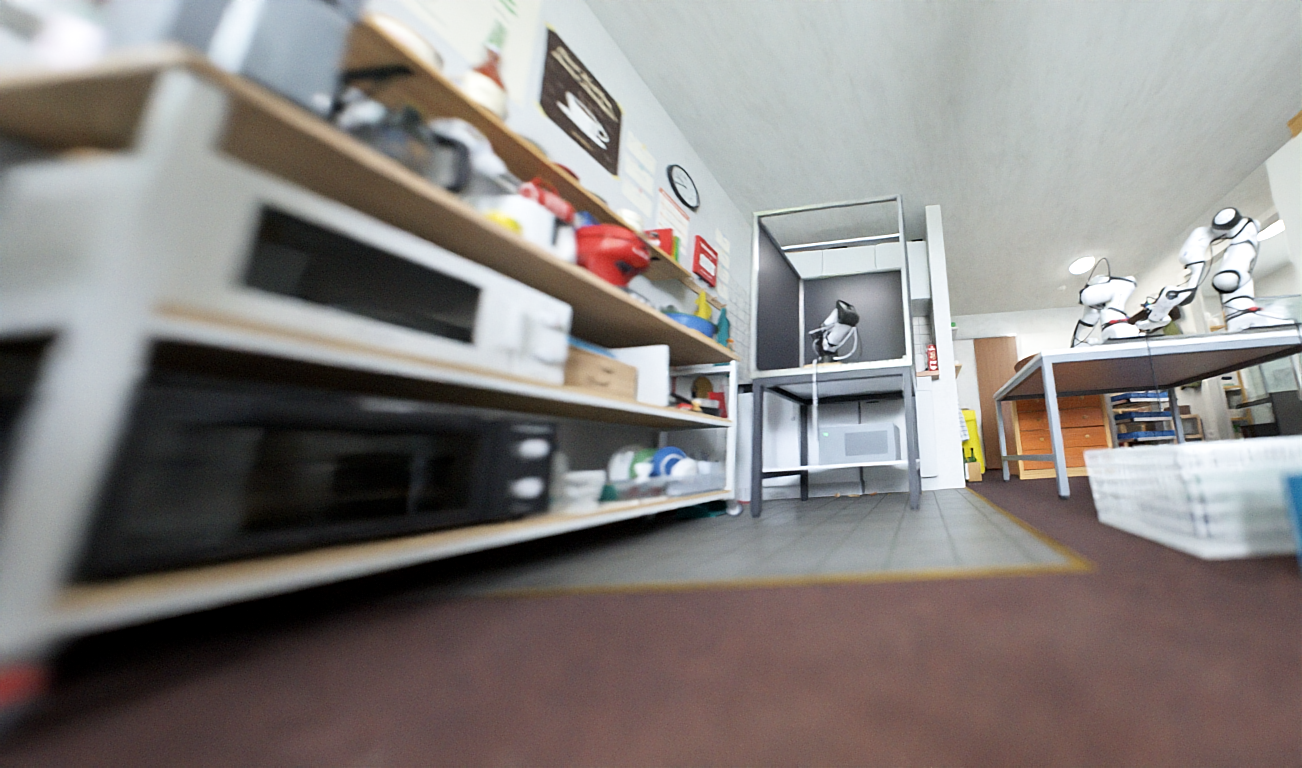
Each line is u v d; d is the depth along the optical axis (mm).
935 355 2345
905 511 1287
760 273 1628
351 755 257
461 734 272
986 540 780
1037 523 929
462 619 507
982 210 2560
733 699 293
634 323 1103
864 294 2130
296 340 446
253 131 457
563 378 867
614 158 1396
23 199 411
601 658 373
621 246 1012
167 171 374
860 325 2097
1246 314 1482
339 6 550
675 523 1344
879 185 2268
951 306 4168
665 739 254
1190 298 1694
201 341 430
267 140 469
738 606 492
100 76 389
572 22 1254
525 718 286
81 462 327
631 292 998
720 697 297
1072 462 2464
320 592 654
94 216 401
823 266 2636
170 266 391
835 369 1427
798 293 2128
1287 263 3629
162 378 515
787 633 403
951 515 1138
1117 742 227
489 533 630
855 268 2618
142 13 416
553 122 1159
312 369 548
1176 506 635
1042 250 3119
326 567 458
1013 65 1613
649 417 1205
